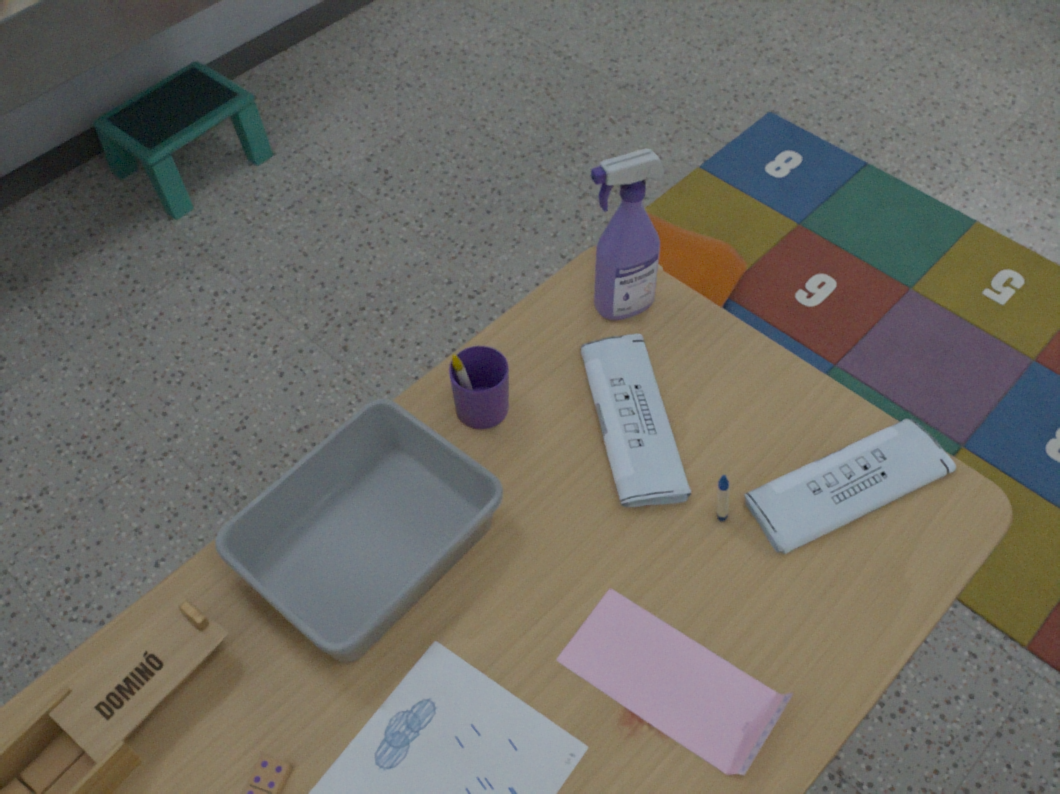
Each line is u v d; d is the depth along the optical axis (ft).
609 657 3.808
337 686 3.769
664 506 4.205
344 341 7.829
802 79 9.687
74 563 6.719
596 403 4.452
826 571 4.012
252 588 4.015
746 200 8.646
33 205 8.837
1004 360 7.561
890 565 4.021
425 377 4.633
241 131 8.840
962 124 9.255
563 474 4.308
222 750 3.631
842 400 4.511
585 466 4.330
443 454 4.144
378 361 7.704
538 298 4.909
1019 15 10.293
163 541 6.809
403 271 8.261
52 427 7.392
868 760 5.852
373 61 9.981
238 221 8.653
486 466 4.339
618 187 8.813
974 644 6.261
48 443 7.307
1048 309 7.857
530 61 9.928
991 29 10.148
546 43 10.110
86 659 3.846
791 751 3.592
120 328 7.955
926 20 10.252
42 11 6.653
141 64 9.078
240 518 3.909
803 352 7.641
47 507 6.983
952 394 7.381
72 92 8.733
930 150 9.043
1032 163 8.922
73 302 8.132
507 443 4.408
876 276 8.094
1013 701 6.037
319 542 4.123
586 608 3.939
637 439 4.305
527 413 4.501
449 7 10.520
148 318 8.012
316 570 4.047
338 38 10.229
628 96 9.571
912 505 4.183
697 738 3.613
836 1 10.474
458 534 3.845
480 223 8.577
